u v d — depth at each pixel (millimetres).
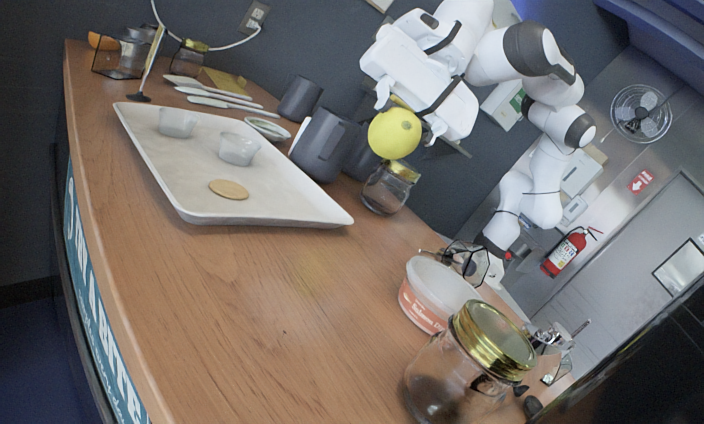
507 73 412
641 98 1557
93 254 178
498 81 443
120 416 318
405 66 331
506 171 2359
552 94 543
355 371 275
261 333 232
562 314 2643
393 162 473
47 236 596
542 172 886
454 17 320
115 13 275
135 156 232
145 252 193
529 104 687
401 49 316
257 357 218
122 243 180
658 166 1883
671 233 2055
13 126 283
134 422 278
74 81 206
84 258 272
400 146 397
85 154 182
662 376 133
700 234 1959
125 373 249
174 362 172
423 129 1502
